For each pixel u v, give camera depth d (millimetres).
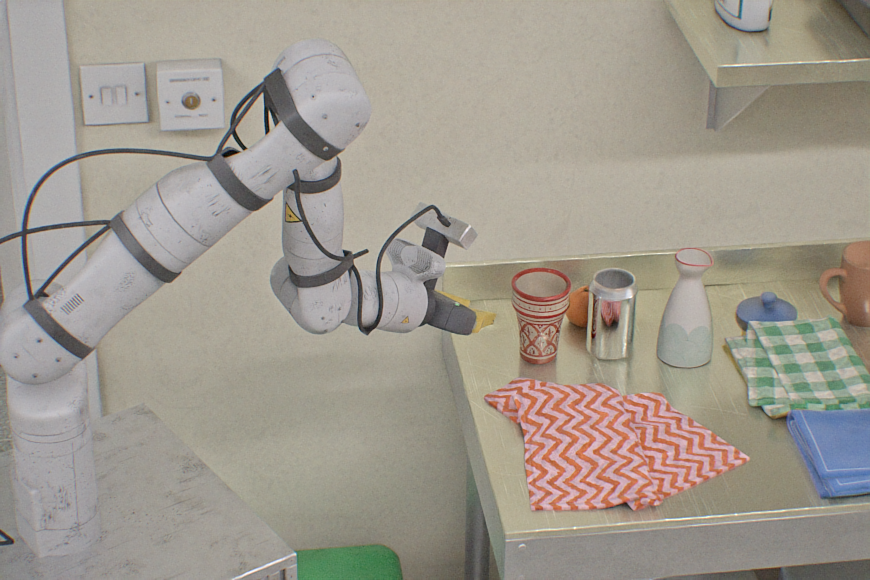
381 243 2776
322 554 2956
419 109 2677
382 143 2696
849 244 2774
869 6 2392
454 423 2952
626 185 2783
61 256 2698
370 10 2593
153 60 2586
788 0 2558
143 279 2128
